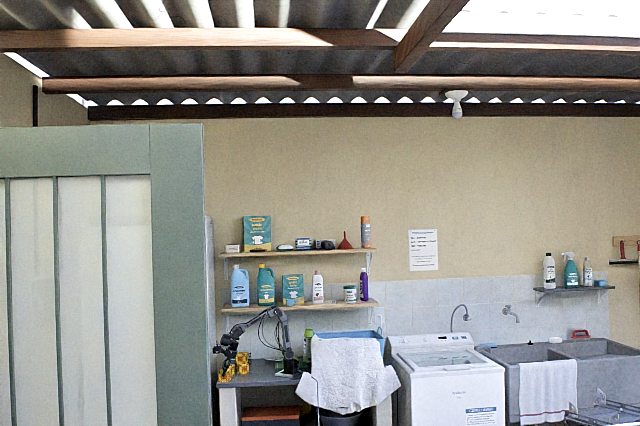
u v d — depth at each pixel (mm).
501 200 4094
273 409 3632
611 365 3492
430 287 4016
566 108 4102
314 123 3969
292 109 3890
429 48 2444
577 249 4144
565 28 2245
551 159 4145
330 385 3315
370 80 3151
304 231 3937
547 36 2476
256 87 3084
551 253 4122
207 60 2822
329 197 3963
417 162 4037
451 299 4030
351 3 2212
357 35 2385
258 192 3912
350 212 3975
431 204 4038
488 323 4053
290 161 3942
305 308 3676
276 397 3879
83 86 2987
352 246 3969
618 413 2849
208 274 3468
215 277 3863
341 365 3357
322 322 3928
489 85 3224
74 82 2982
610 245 4174
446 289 4028
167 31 2302
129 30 2286
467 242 4057
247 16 2254
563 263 4129
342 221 3967
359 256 3972
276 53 2736
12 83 2604
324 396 3321
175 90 3054
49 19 2256
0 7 2112
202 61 2945
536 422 3411
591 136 4185
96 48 2292
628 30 2275
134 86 3015
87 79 2990
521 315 4081
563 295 4120
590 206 4166
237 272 3722
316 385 3308
